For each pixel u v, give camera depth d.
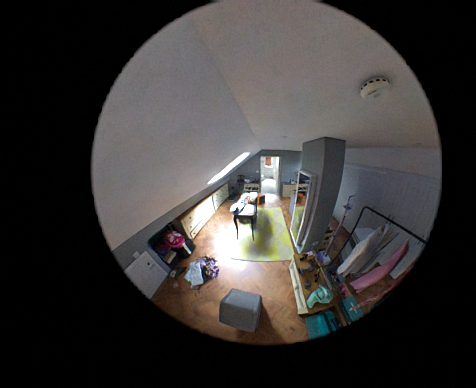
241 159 2.678
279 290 0.701
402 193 0.561
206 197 2.259
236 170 4.154
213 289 0.592
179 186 0.693
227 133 0.606
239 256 1.297
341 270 0.448
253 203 2.083
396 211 0.607
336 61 0.108
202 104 0.244
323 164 1.008
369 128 0.422
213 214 2.537
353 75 0.127
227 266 1.049
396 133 0.298
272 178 7.601
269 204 3.466
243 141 1.072
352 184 1.814
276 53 0.126
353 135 0.681
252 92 0.299
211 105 0.281
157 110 0.127
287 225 2.273
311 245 1.282
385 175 0.928
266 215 2.747
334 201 1.112
